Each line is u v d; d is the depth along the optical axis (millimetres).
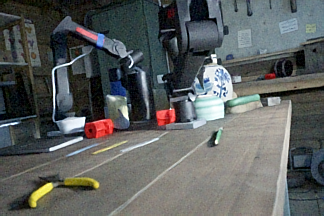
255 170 347
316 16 2428
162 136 703
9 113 2655
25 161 636
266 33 2627
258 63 2713
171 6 657
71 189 377
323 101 2496
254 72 2738
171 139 642
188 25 550
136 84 1110
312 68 2217
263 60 2666
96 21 3052
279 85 2208
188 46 560
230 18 2762
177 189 320
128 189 343
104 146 682
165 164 433
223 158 422
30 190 401
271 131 573
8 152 764
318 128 2536
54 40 1084
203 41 551
